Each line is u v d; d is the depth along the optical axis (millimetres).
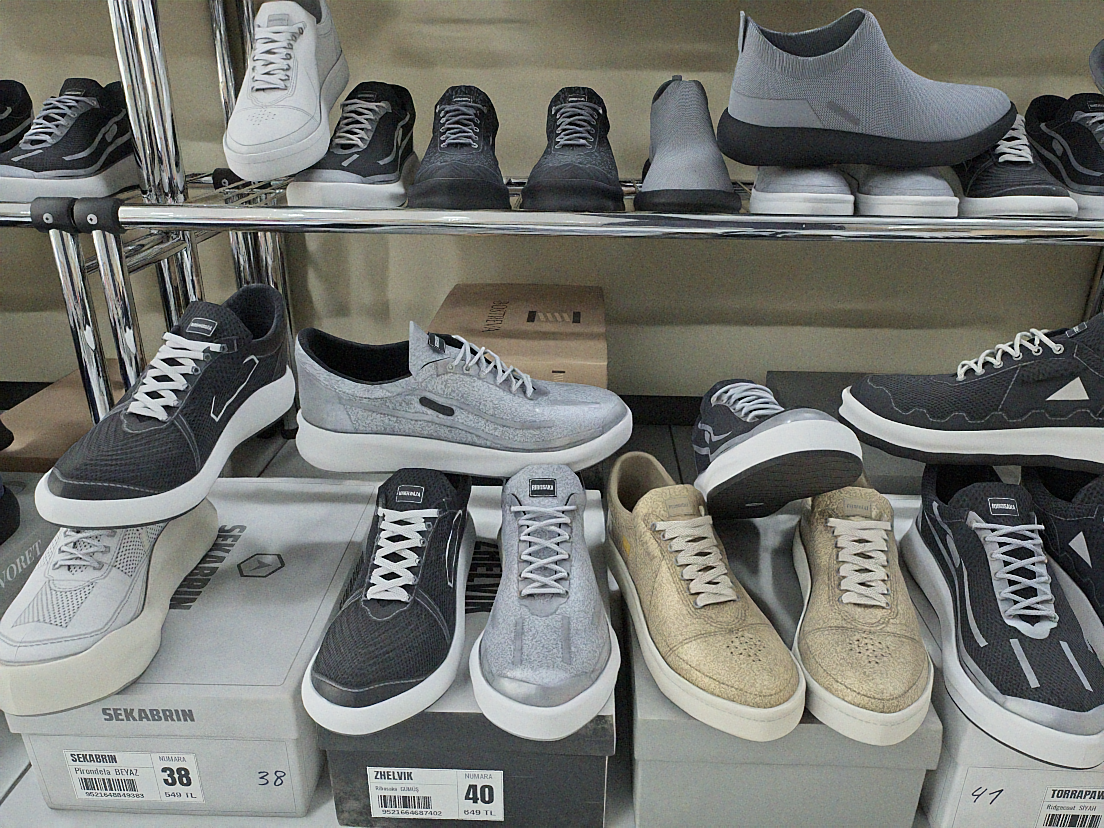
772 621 680
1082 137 875
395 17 1106
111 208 758
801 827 618
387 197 837
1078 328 661
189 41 1126
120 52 874
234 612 683
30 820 641
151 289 1266
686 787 607
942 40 1096
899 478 924
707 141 860
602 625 605
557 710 534
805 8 1086
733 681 553
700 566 619
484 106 900
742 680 551
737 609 605
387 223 756
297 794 634
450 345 693
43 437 990
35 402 1088
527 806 621
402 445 672
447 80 1135
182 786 633
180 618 675
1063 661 557
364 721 532
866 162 794
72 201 765
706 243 1211
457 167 780
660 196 784
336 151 855
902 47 1101
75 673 551
